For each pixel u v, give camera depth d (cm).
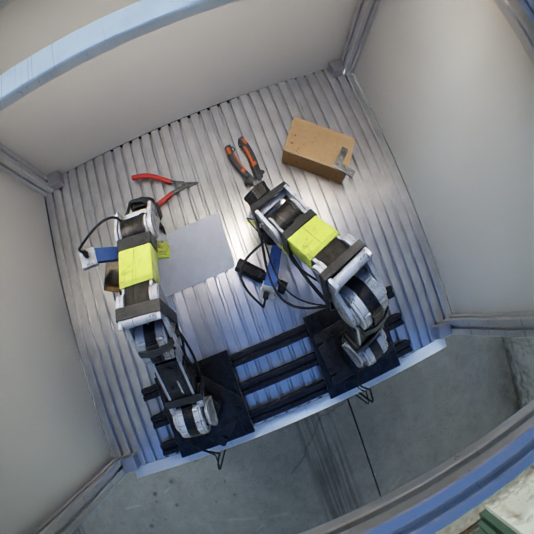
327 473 160.2
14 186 76.6
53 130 74.5
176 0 29.9
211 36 69.4
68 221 91.4
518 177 50.9
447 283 86.7
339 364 82.1
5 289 63.2
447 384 165.4
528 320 53.6
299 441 162.4
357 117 95.1
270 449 161.9
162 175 94.1
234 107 95.4
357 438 162.4
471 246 71.5
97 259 64.8
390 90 82.0
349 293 52.1
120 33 29.5
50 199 92.2
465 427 162.2
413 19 61.4
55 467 59.1
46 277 82.0
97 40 29.3
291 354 88.0
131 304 54.8
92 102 72.7
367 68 88.5
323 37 82.7
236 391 82.1
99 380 85.8
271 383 83.0
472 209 67.1
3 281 63.2
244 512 157.5
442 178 74.5
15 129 67.0
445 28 53.8
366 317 51.0
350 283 53.2
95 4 49.4
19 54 50.2
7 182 73.5
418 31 61.7
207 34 68.4
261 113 95.1
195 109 93.7
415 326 88.6
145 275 56.9
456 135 64.0
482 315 72.1
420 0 56.5
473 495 25.5
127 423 84.4
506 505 143.6
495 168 56.0
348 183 92.5
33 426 57.7
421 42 62.5
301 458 161.3
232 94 93.8
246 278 89.2
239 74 86.3
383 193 92.2
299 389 85.3
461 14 48.3
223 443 79.6
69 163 90.1
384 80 82.8
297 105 96.2
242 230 90.8
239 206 91.6
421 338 87.2
